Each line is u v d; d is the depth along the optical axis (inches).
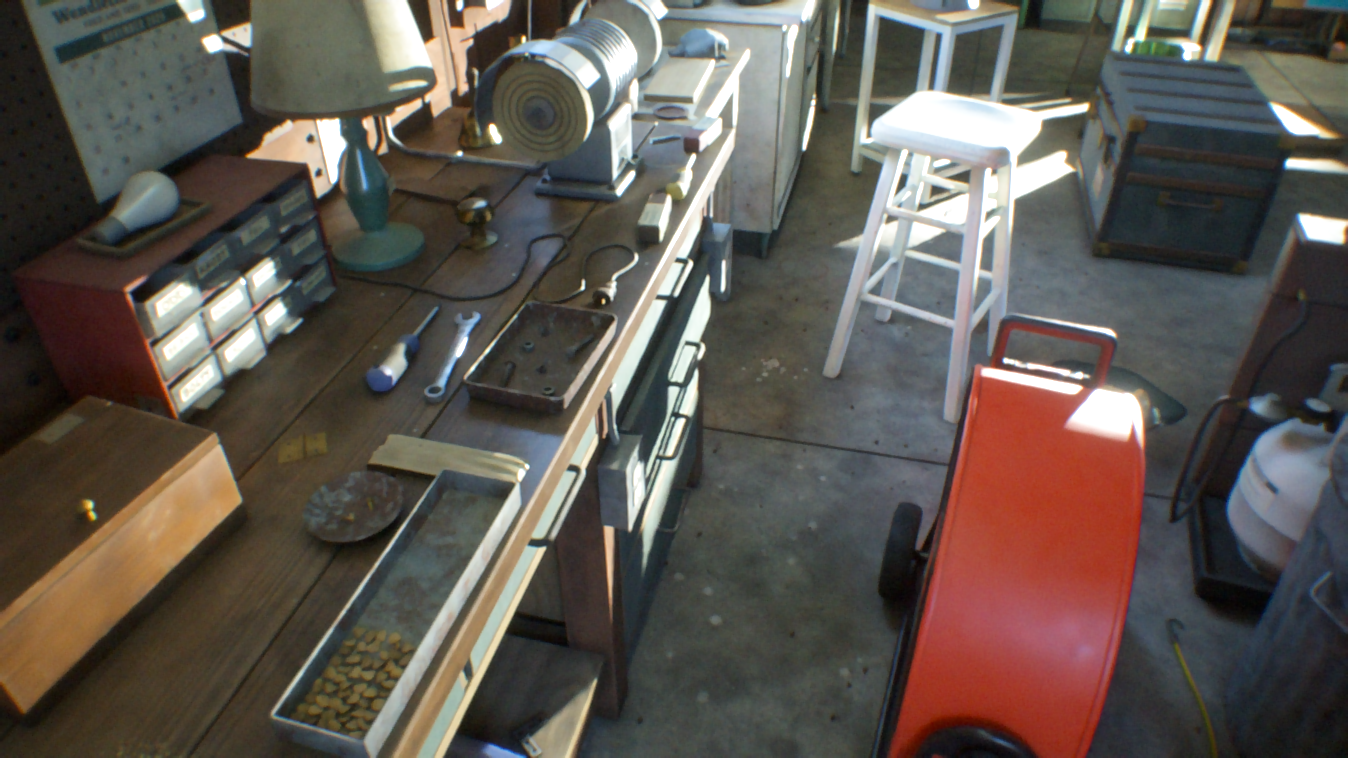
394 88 45.05
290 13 42.16
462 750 53.65
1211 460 79.43
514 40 66.65
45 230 38.54
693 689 68.25
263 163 45.85
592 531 54.64
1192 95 119.72
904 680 48.94
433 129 70.19
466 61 85.76
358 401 41.31
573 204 58.51
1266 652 59.96
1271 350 67.66
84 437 32.35
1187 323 110.09
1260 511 69.92
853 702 67.13
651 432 58.92
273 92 44.03
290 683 27.50
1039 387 51.38
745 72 109.53
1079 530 43.63
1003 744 43.14
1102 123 131.81
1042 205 138.16
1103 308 113.11
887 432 93.29
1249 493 71.14
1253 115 114.21
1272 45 212.90
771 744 64.37
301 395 41.72
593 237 54.62
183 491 31.58
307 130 56.65
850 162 152.32
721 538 81.20
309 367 43.59
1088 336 54.18
